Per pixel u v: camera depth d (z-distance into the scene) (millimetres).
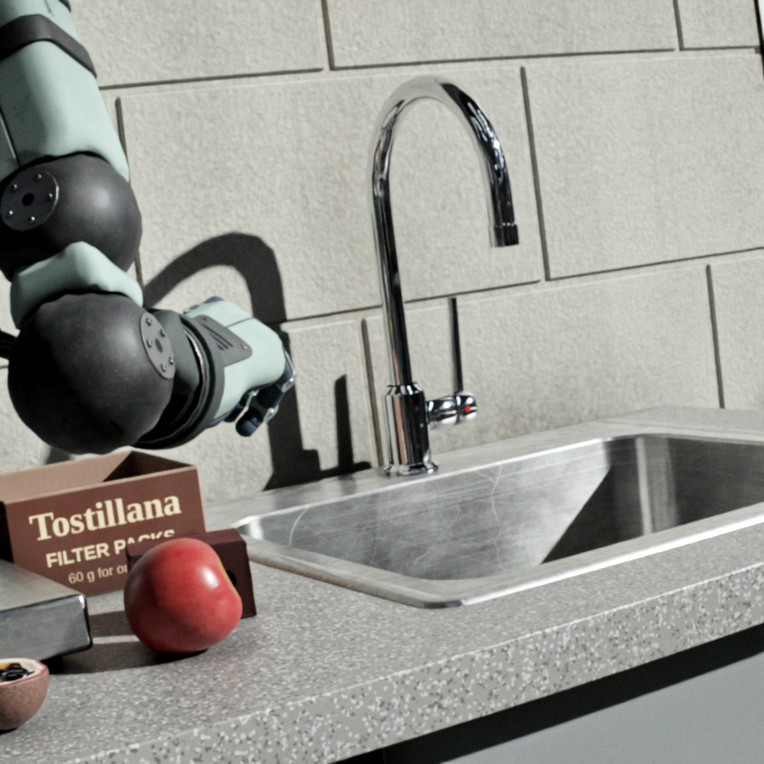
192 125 1479
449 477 1487
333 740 858
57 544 1142
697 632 986
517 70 1665
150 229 1462
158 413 679
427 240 1611
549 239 1687
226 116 1496
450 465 1530
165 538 1073
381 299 1502
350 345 1571
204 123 1486
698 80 1786
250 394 883
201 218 1488
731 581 998
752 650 1065
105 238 688
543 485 1539
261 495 1486
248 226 1512
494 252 1652
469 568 1495
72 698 895
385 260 1494
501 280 1658
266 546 1253
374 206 1489
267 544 1261
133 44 1447
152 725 829
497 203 1325
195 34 1477
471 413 1538
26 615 942
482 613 981
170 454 1480
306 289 1545
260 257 1519
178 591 934
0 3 712
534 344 1681
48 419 659
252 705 847
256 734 834
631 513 1581
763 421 1569
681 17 1772
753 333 1838
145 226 1460
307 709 849
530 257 1675
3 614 936
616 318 1735
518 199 1665
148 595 937
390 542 1454
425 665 886
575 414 1710
